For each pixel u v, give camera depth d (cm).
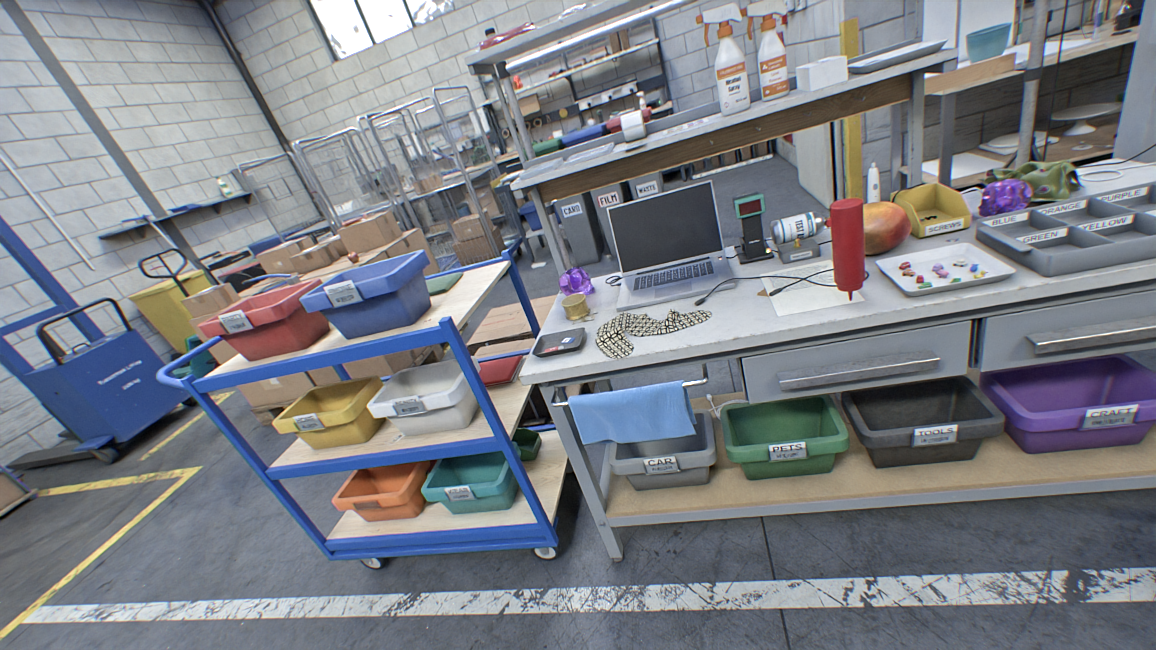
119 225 496.0
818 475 125.3
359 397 140.9
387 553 158.3
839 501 119.4
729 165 563.1
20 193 427.1
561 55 597.5
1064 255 81.4
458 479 165.4
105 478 322.6
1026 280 85.0
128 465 330.3
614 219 139.2
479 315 382.0
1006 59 129.6
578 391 211.1
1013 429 114.5
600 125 407.5
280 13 629.8
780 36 436.4
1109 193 94.9
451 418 134.1
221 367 140.7
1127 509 115.9
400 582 165.0
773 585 125.6
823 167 343.3
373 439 146.7
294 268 324.5
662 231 137.0
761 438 137.8
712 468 138.4
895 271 100.6
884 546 125.8
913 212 110.0
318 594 171.7
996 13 261.6
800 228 125.5
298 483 242.0
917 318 89.5
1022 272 87.4
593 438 111.5
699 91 599.2
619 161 134.4
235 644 163.1
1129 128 116.3
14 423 397.3
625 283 138.8
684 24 566.1
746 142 126.8
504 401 142.8
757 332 96.8
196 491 267.4
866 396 126.9
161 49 570.9
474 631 140.2
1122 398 110.4
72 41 486.1
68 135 468.9
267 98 689.4
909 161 123.0
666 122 127.6
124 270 492.6
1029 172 114.9
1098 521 115.5
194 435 341.9
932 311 88.3
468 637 139.1
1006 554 115.3
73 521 281.0
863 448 128.5
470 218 439.5
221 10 639.2
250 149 663.0
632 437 108.8
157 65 563.4
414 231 326.8
